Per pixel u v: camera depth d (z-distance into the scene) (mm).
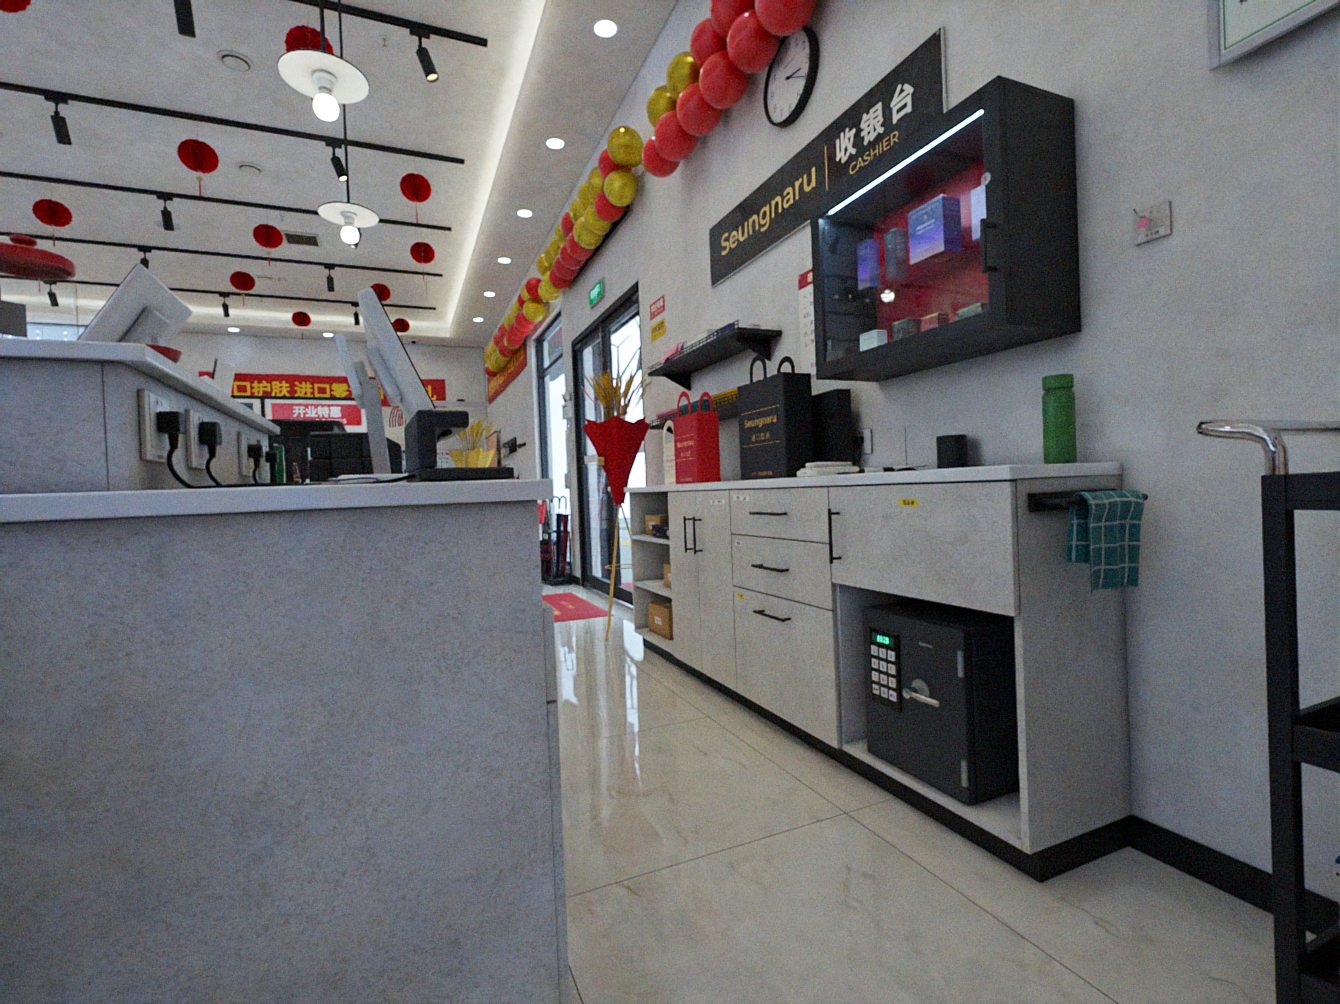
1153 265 1359
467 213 6393
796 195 2506
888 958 1142
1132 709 1436
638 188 4106
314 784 786
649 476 4136
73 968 692
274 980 768
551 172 5259
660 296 3845
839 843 1512
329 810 792
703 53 2766
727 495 2405
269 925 766
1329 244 1103
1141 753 1422
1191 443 1307
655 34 3714
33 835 679
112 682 707
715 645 2550
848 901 1302
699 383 3403
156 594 723
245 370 9857
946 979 1089
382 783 817
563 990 915
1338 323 1097
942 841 1504
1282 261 1162
